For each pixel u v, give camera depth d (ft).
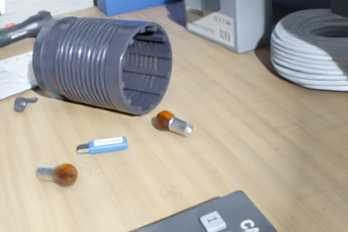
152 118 2.045
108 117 2.121
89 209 1.598
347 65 1.869
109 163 1.811
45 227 1.559
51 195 1.703
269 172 1.585
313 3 2.771
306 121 1.809
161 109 2.099
